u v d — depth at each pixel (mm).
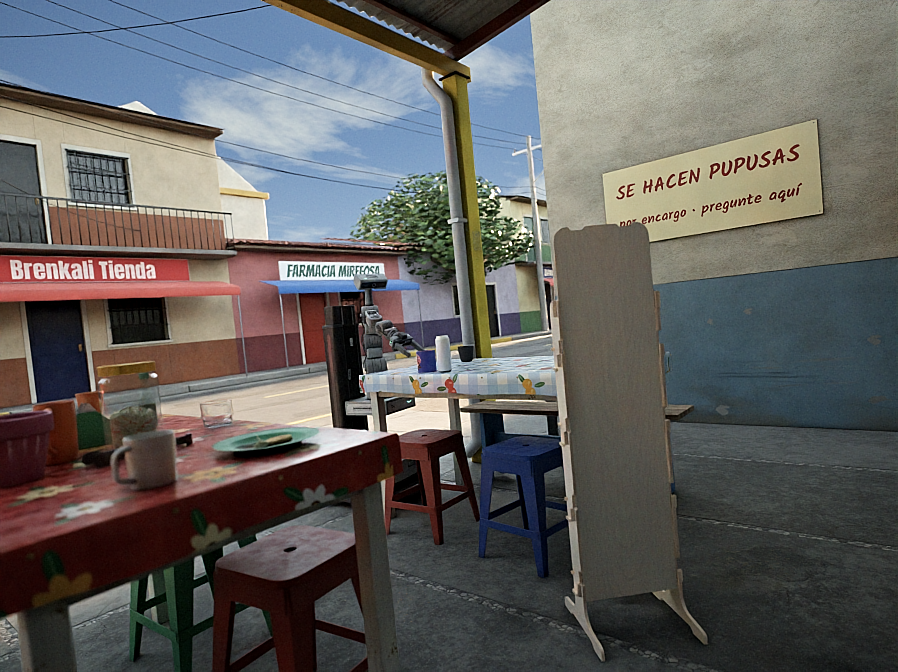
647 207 4456
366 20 3108
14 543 725
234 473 994
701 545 2210
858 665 1434
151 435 1006
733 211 4063
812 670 1431
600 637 1666
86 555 766
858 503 2479
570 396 1652
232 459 1113
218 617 1362
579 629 1717
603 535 1674
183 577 1635
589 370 1656
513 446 2282
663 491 1690
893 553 1999
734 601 1786
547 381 2136
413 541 2531
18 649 1918
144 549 819
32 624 745
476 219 3738
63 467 1195
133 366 1321
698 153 4179
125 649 1847
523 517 2490
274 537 1505
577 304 1647
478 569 2187
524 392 2202
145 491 927
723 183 4089
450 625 1805
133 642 1771
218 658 1362
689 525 2415
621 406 1669
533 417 5242
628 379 1669
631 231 1658
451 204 3648
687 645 1583
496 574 2130
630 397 1671
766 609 1724
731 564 2032
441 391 2487
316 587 1296
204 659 1745
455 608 1908
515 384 2230
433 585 2095
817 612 1683
